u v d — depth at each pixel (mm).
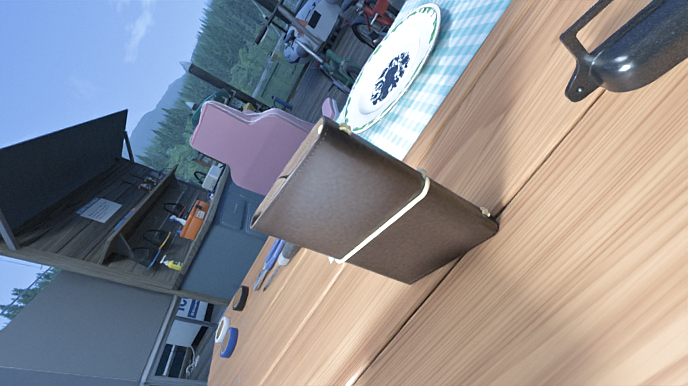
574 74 192
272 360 461
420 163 337
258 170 1451
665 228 142
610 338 143
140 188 2522
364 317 310
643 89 175
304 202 187
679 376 121
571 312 160
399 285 285
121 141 2932
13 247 1573
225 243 1868
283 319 489
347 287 362
